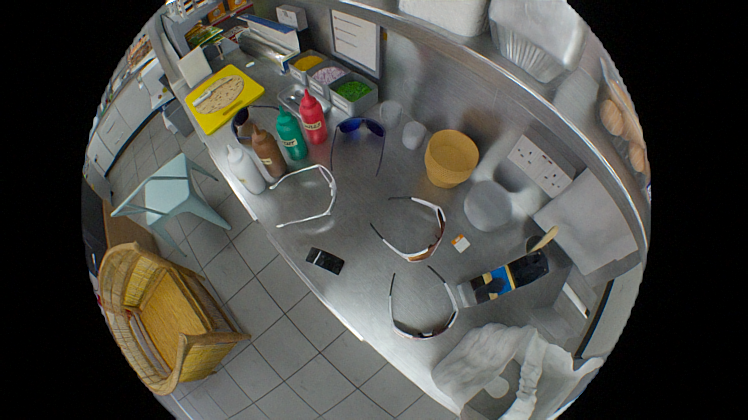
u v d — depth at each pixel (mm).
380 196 665
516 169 574
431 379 477
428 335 523
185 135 1944
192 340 733
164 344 888
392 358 503
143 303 965
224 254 1516
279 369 1227
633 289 777
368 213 647
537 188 551
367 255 604
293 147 657
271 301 1399
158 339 894
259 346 1281
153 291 1011
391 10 281
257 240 1556
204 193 1706
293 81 866
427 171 666
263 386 1172
